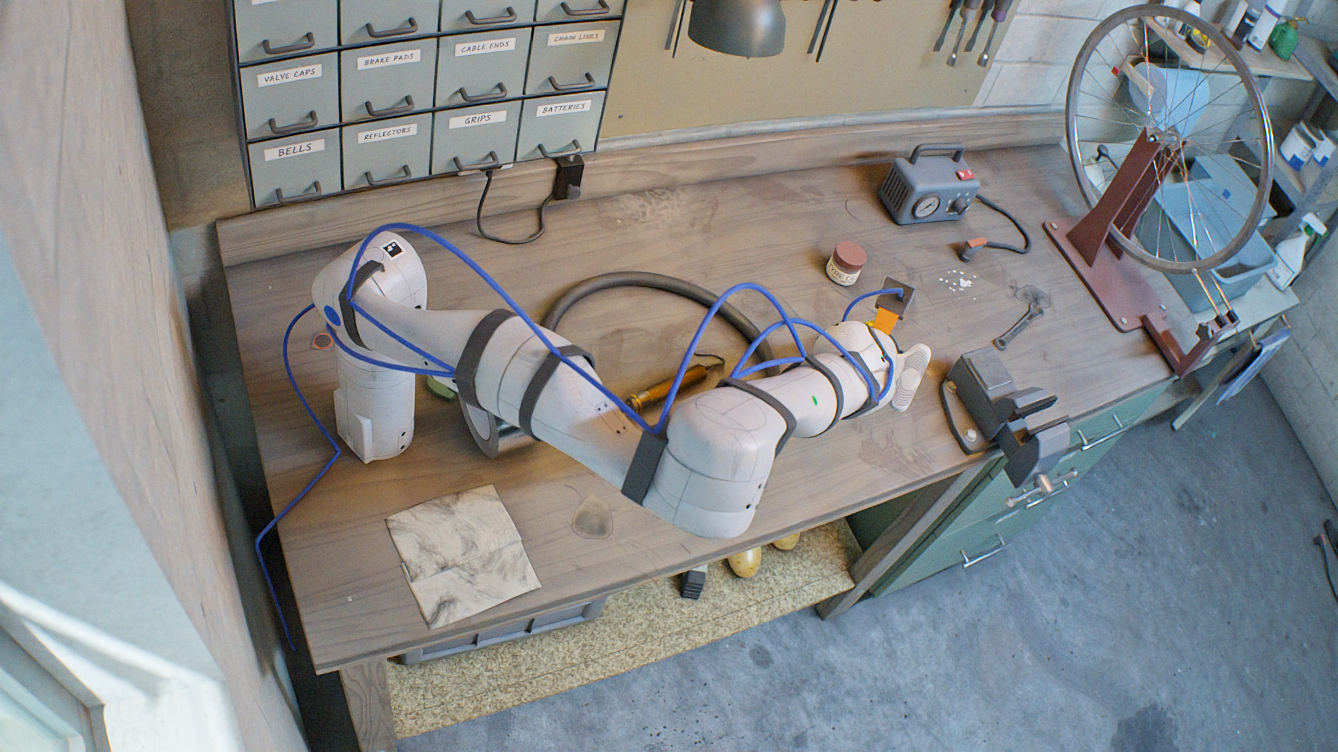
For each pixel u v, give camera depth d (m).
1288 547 2.379
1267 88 2.081
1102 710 1.999
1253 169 2.513
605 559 1.147
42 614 0.519
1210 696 2.031
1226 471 2.540
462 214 1.442
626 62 1.289
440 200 1.400
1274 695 2.034
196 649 0.636
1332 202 2.045
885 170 1.686
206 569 0.800
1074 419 1.400
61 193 0.430
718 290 1.436
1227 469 2.546
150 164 1.085
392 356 0.936
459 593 1.095
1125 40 1.668
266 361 1.256
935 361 1.412
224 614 0.852
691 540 1.176
